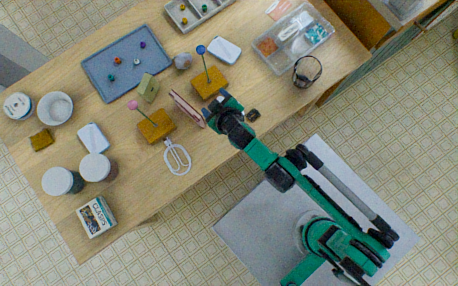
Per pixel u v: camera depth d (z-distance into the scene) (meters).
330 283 0.900
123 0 1.892
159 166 0.969
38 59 1.379
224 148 0.974
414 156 1.695
